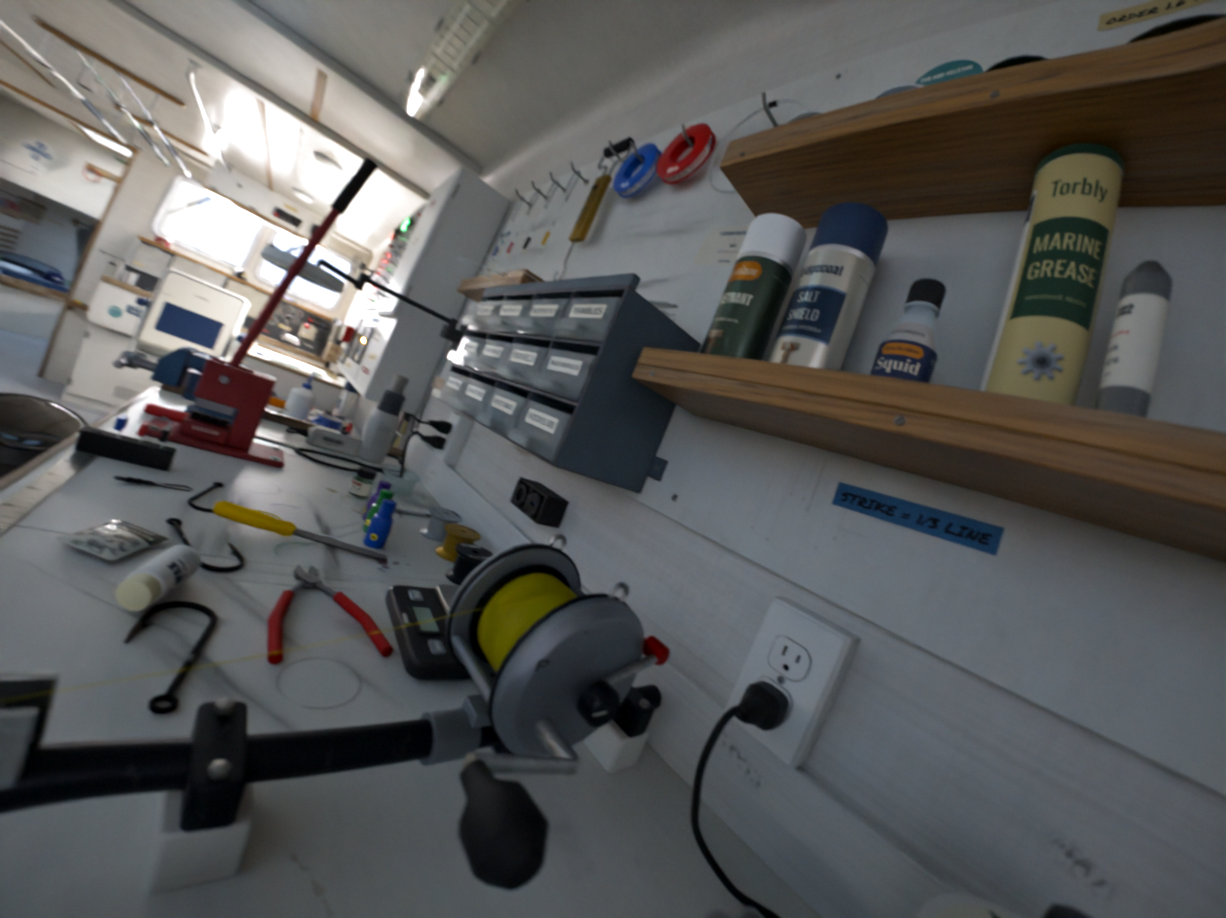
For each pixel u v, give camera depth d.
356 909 0.181
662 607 0.481
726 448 0.474
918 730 0.290
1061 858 0.211
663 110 0.845
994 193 0.329
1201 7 0.263
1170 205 0.254
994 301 0.331
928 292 0.311
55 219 3.564
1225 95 0.183
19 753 0.122
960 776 0.263
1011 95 0.251
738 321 0.414
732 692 0.367
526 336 0.582
